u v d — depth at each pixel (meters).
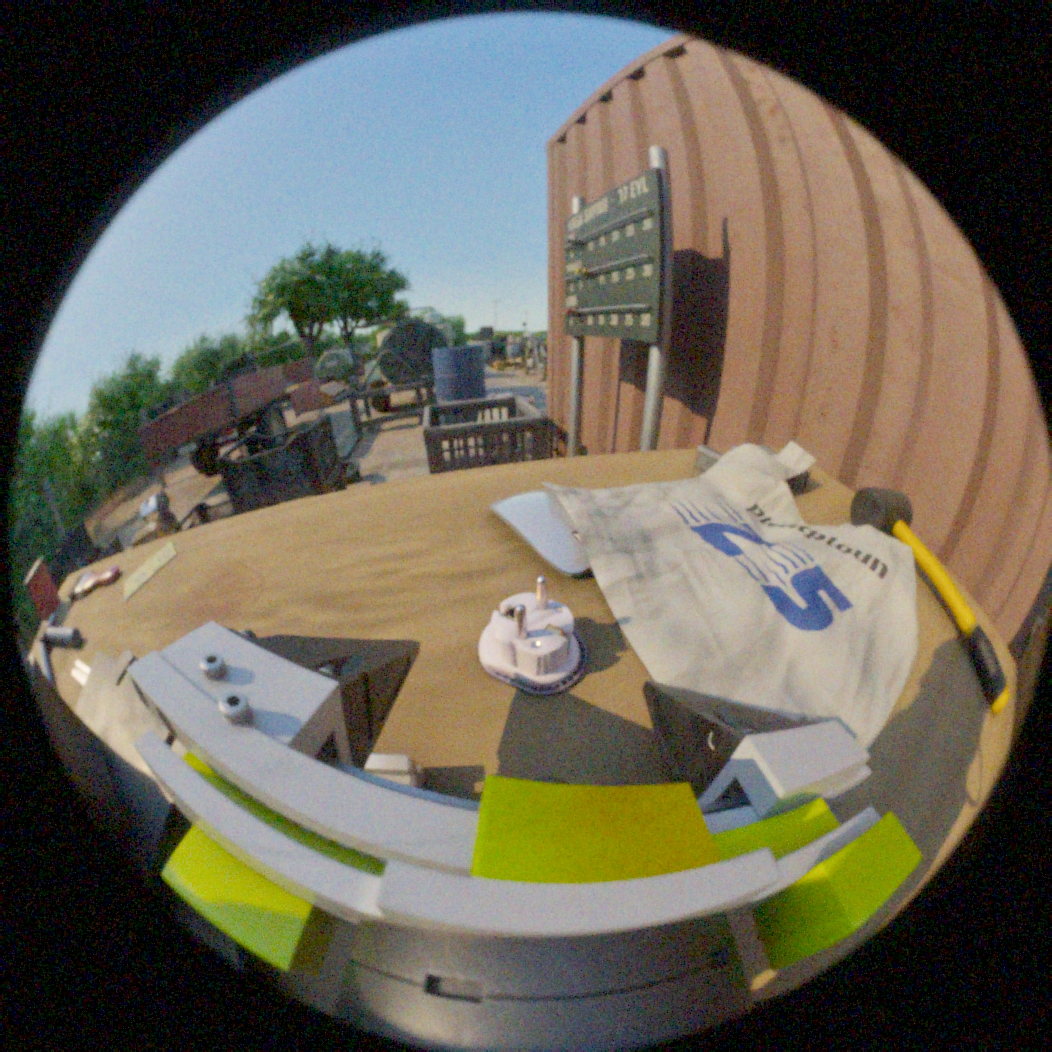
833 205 0.175
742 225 0.428
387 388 3.326
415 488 0.311
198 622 0.151
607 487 0.309
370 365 3.913
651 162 0.384
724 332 0.689
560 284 1.507
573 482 0.317
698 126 0.289
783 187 0.262
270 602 0.177
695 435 0.931
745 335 0.595
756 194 0.328
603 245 0.700
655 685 0.113
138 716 0.052
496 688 0.141
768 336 0.540
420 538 0.240
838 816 0.058
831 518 0.268
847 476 0.452
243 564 0.209
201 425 2.045
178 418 1.858
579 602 0.187
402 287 10.450
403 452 2.886
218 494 2.424
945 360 0.140
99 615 0.113
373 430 3.602
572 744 0.118
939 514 0.236
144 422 2.242
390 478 2.401
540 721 0.127
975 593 0.153
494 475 0.332
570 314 1.031
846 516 0.273
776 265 0.425
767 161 0.229
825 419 0.462
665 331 0.655
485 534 0.244
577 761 0.111
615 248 0.657
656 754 0.111
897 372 0.272
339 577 0.202
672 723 0.091
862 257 0.203
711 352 0.762
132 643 0.112
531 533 0.213
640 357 1.063
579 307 0.954
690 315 0.750
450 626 0.172
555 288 1.566
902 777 0.052
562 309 1.593
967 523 0.180
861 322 0.291
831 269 0.291
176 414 1.823
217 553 0.220
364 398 3.297
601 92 0.382
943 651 0.098
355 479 2.198
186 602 0.164
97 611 0.115
